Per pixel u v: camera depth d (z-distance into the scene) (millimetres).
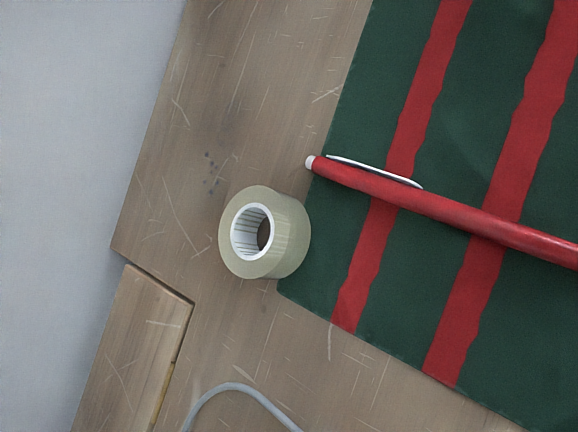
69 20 253
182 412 232
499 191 157
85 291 317
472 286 157
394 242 176
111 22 273
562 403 136
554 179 147
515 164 155
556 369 138
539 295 144
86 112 277
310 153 210
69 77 262
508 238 143
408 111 182
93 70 273
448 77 174
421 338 164
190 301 249
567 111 148
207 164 252
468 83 169
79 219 295
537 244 137
